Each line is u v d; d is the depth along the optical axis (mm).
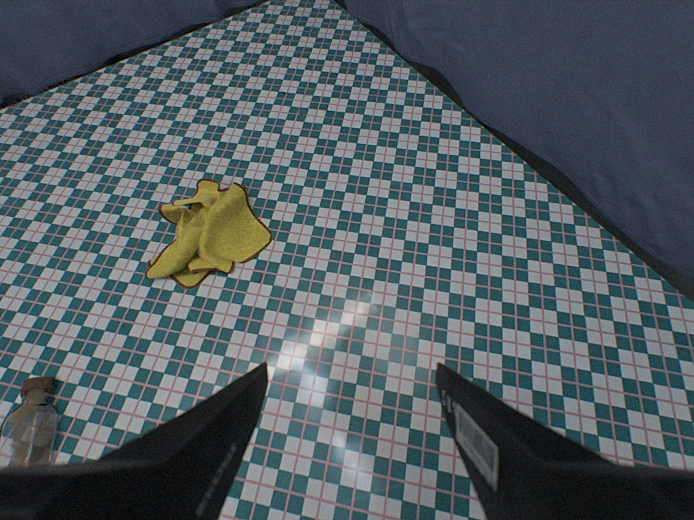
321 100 530
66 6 513
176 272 407
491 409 83
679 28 277
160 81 566
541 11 345
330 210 439
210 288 398
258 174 470
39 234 441
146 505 58
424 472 310
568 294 377
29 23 498
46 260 424
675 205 342
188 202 407
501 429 75
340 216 435
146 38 601
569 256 397
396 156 474
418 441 321
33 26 503
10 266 422
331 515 298
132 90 559
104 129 522
